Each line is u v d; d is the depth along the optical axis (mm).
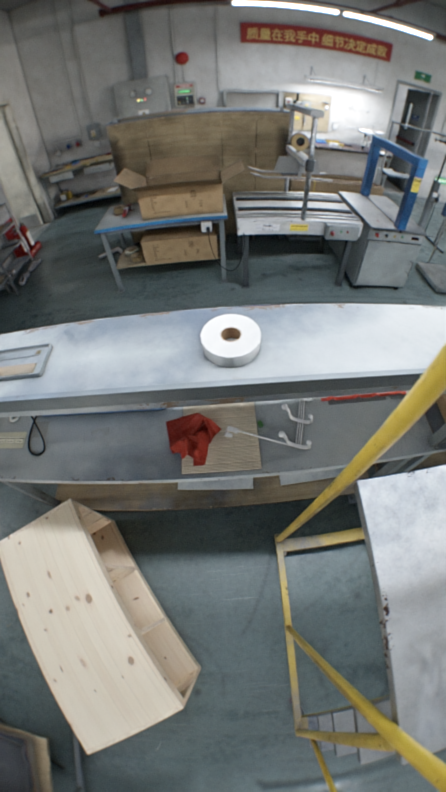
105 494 1410
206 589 1341
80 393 482
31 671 1000
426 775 138
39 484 1636
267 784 734
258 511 1580
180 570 1395
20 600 845
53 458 918
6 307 2720
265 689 1043
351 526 1512
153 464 916
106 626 831
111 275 2917
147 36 2423
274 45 2671
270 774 768
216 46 2656
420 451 924
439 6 1798
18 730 651
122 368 564
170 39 2509
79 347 601
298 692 929
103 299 2675
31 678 976
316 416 1012
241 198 2415
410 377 513
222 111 2056
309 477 1457
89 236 3549
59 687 675
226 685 1057
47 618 821
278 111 2073
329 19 2294
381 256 2375
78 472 893
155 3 1886
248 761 816
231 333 597
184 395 505
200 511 1581
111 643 797
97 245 3363
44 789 496
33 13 1726
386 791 638
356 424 992
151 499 1404
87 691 683
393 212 2380
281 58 2835
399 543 416
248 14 2283
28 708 871
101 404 508
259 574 1385
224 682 1066
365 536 442
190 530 1520
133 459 924
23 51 2135
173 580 1363
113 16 2086
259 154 2427
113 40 2379
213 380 545
